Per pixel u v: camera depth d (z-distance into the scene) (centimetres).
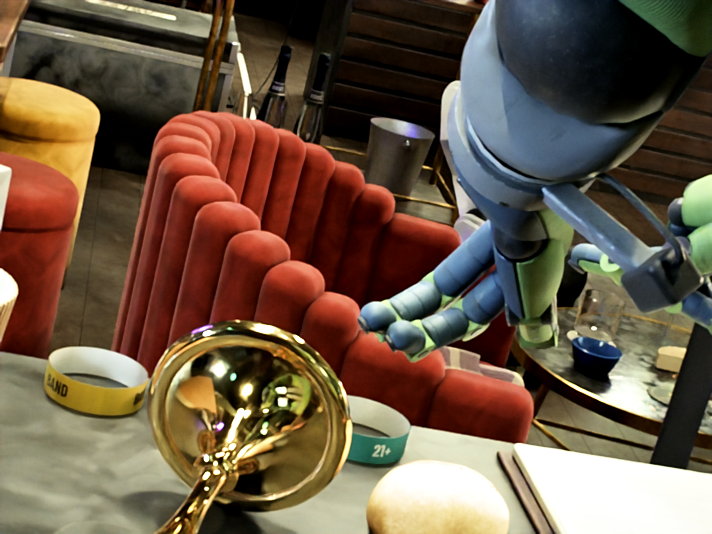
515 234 68.6
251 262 222.0
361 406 114.9
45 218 310.2
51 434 101.7
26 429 101.5
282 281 220.8
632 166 640.4
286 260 225.4
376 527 96.3
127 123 503.7
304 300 220.9
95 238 439.4
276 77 478.5
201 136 247.6
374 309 75.1
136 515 94.3
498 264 71.7
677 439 176.3
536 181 63.9
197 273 227.7
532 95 58.5
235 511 97.8
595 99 56.6
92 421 105.0
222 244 225.2
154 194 238.4
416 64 618.0
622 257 61.6
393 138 468.1
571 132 60.8
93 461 99.6
